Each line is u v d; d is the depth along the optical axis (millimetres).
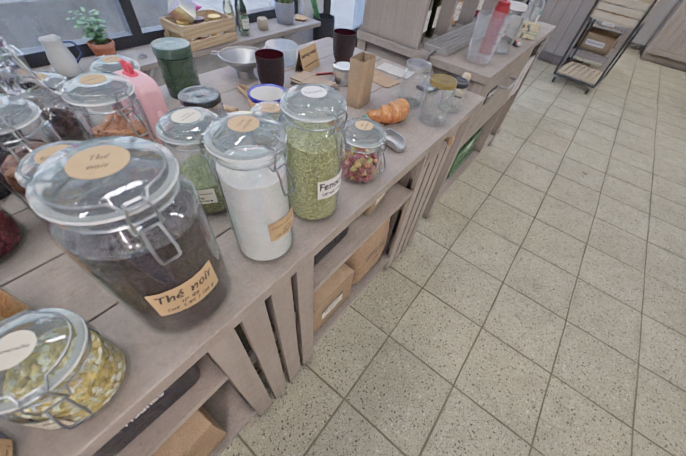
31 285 424
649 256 1660
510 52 1287
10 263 443
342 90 929
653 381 1198
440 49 1166
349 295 1180
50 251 462
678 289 1525
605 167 2227
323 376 1087
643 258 1645
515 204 1839
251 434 953
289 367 939
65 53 1369
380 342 1190
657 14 4242
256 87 690
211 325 413
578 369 1199
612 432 1062
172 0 1685
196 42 1740
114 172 252
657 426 1090
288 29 2187
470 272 1463
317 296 965
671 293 1503
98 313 408
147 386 358
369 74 813
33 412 260
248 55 930
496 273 1475
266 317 595
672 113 3040
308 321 840
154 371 369
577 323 1336
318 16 2419
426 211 1640
